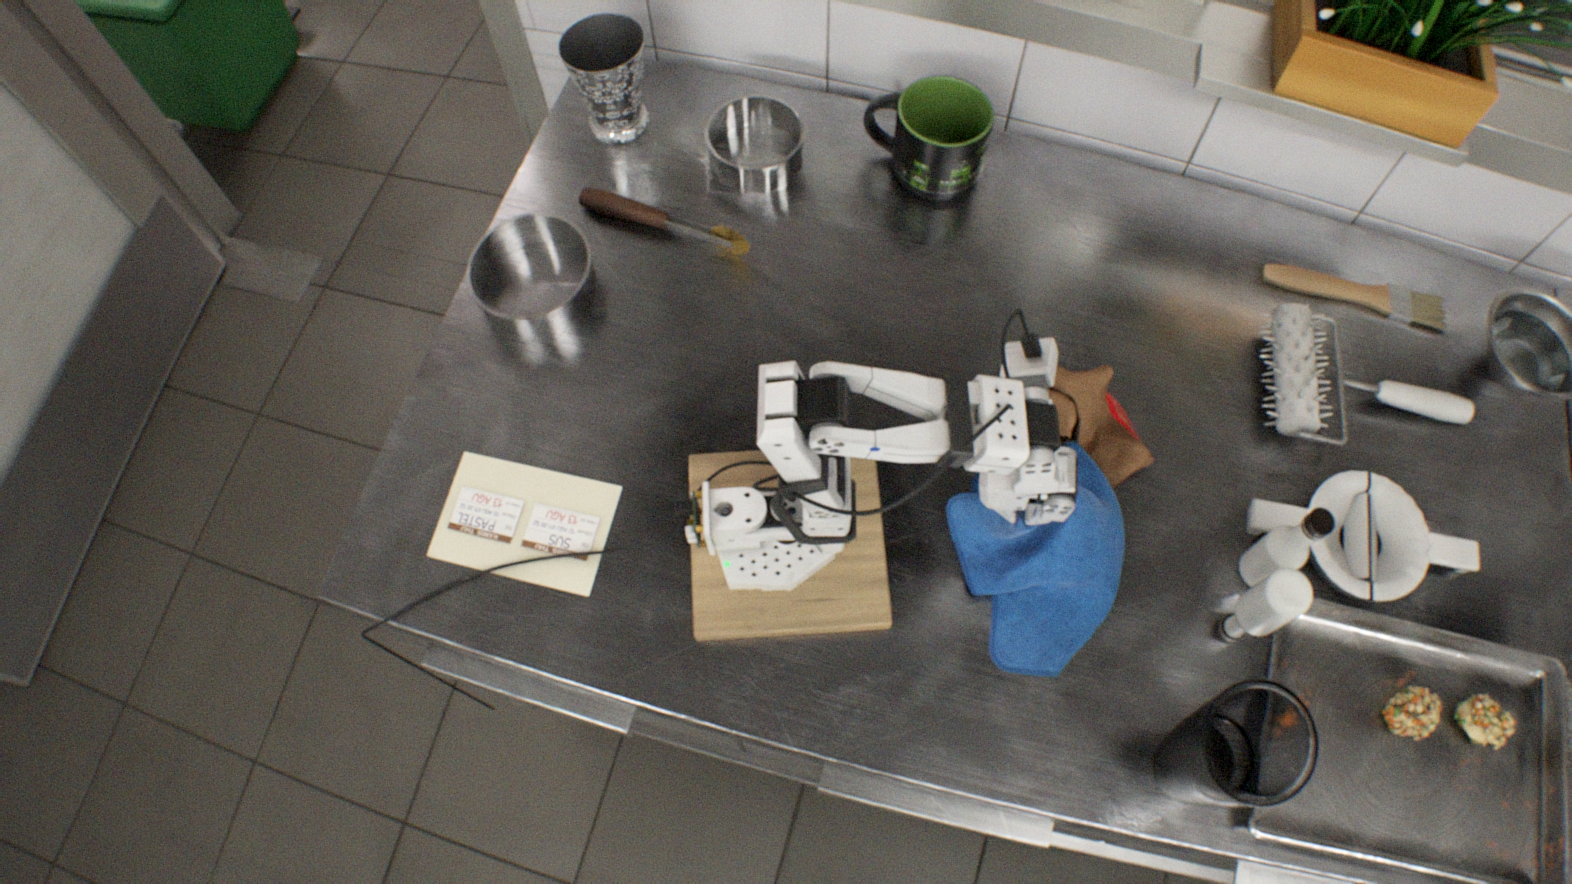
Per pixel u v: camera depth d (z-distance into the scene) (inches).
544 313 34.51
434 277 75.78
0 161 53.00
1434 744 29.18
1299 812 28.55
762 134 39.80
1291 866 27.90
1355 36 30.33
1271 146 36.75
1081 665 30.79
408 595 32.06
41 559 61.79
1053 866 57.48
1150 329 35.80
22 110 53.68
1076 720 30.08
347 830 58.71
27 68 52.87
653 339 35.89
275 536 67.04
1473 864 27.55
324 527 67.29
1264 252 37.24
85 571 65.98
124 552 66.59
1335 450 33.68
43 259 57.92
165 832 58.36
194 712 61.75
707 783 60.06
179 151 69.84
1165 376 34.99
